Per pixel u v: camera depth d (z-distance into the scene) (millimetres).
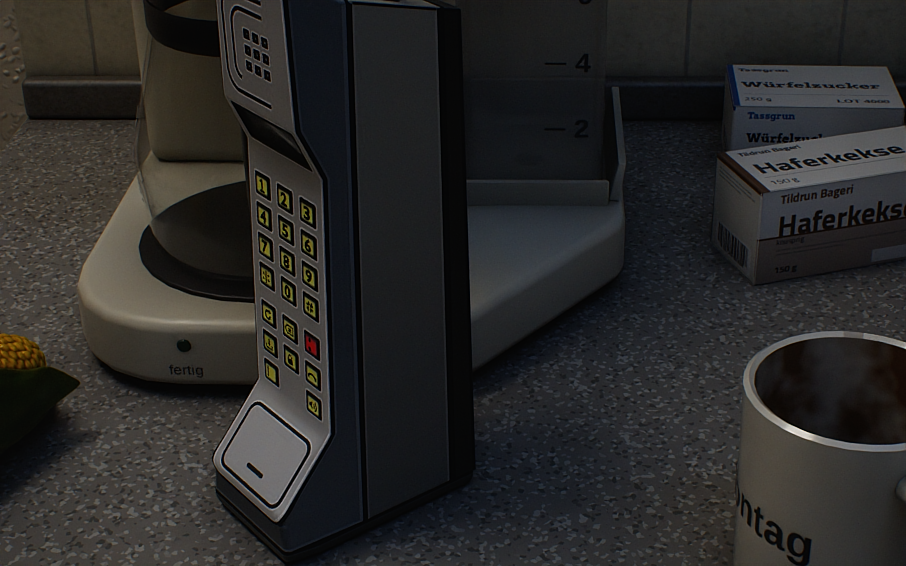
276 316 601
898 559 528
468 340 614
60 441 687
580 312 780
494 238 764
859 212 798
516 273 731
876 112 886
